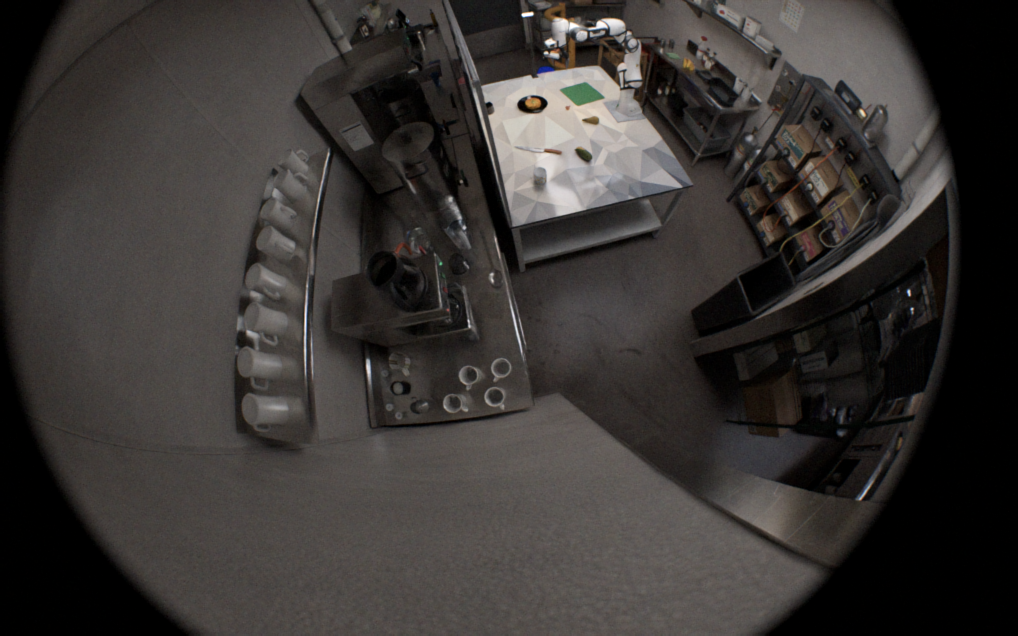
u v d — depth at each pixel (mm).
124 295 265
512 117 2068
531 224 1660
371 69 1040
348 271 1350
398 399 1200
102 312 192
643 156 1661
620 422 436
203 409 395
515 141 1940
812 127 990
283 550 97
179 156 467
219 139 631
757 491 68
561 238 2125
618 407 1685
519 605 63
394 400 1201
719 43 1660
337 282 1027
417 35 2835
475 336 1269
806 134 1040
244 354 497
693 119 2181
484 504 231
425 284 936
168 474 129
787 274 1089
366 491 287
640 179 1590
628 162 1665
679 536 78
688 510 100
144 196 349
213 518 96
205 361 461
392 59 1023
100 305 190
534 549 124
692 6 1605
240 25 647
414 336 1206
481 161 2965
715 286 1851
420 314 911
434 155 1138
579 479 245
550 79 2227
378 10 2109
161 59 321
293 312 627
